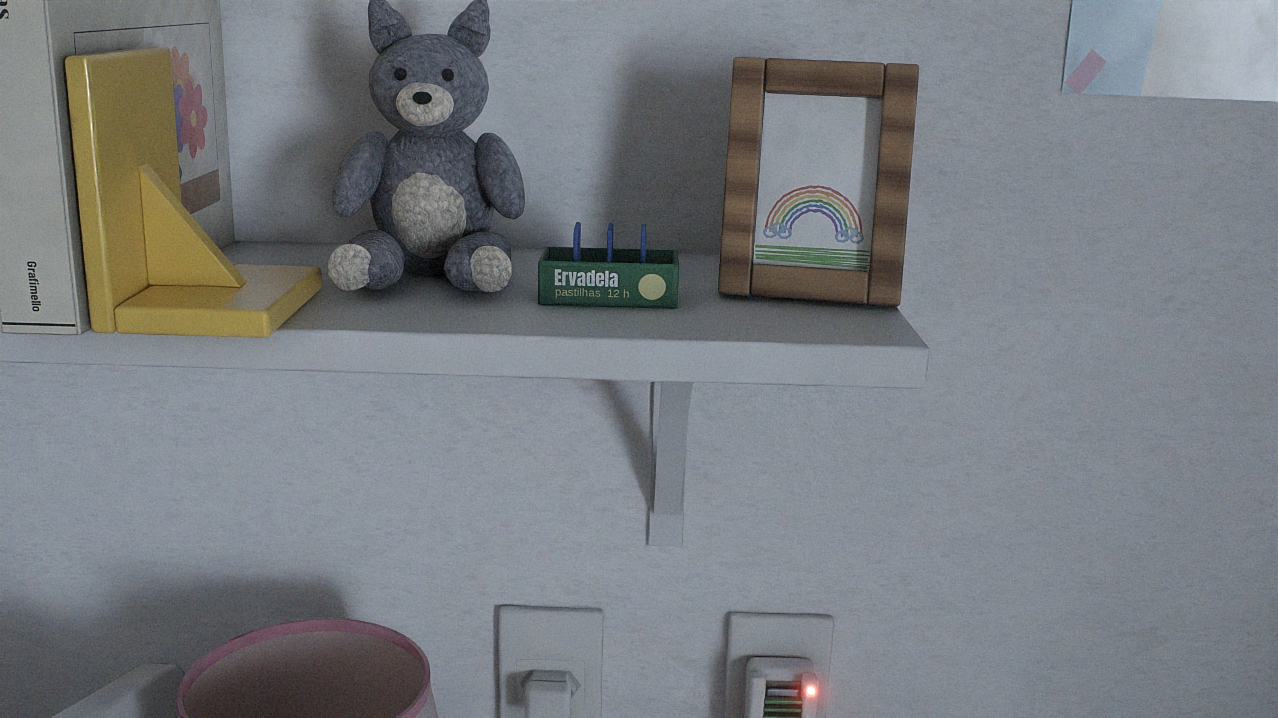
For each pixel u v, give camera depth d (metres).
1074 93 0.757
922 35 0.749
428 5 0.747
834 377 0.593
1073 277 0.792
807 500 0.839
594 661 0.868
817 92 0.651
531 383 0.817
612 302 0.646
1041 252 0.788
